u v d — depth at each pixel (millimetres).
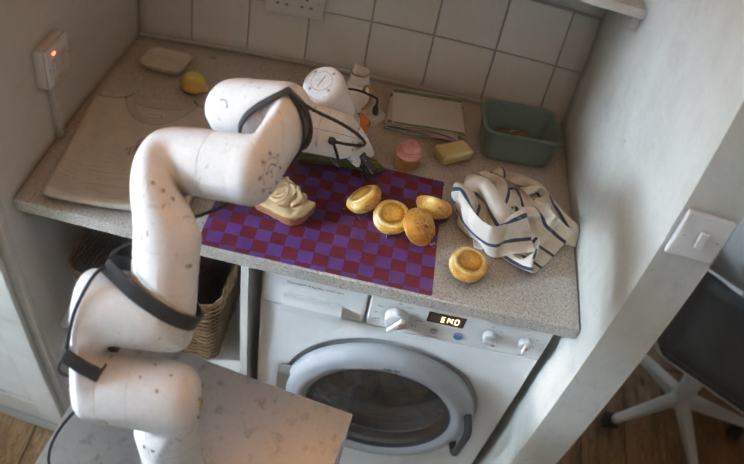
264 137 784
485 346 1362
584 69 1553
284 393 1154
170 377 792
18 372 1592
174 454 850
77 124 1402
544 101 1633
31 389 1645
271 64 1658
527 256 1285
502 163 1517
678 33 992
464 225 1321
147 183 757
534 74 1585
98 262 1576
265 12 1588
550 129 1540
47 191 1228
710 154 822
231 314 1644
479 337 1345
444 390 1423
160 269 756
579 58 1530
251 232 1258
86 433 1034
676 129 951
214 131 805
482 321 1308
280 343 1479
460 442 1493
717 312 1872
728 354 1767
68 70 1340
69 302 1613
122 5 1525
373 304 1325
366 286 1220
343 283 1225
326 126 1027
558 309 1239
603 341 1108
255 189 777
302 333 1439
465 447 1679
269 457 1066
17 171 1222
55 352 1573
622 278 1064
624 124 1199
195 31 1653
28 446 1761
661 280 985
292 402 1145
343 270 1228
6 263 1287
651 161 1034
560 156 1573
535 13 1473
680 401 2078
